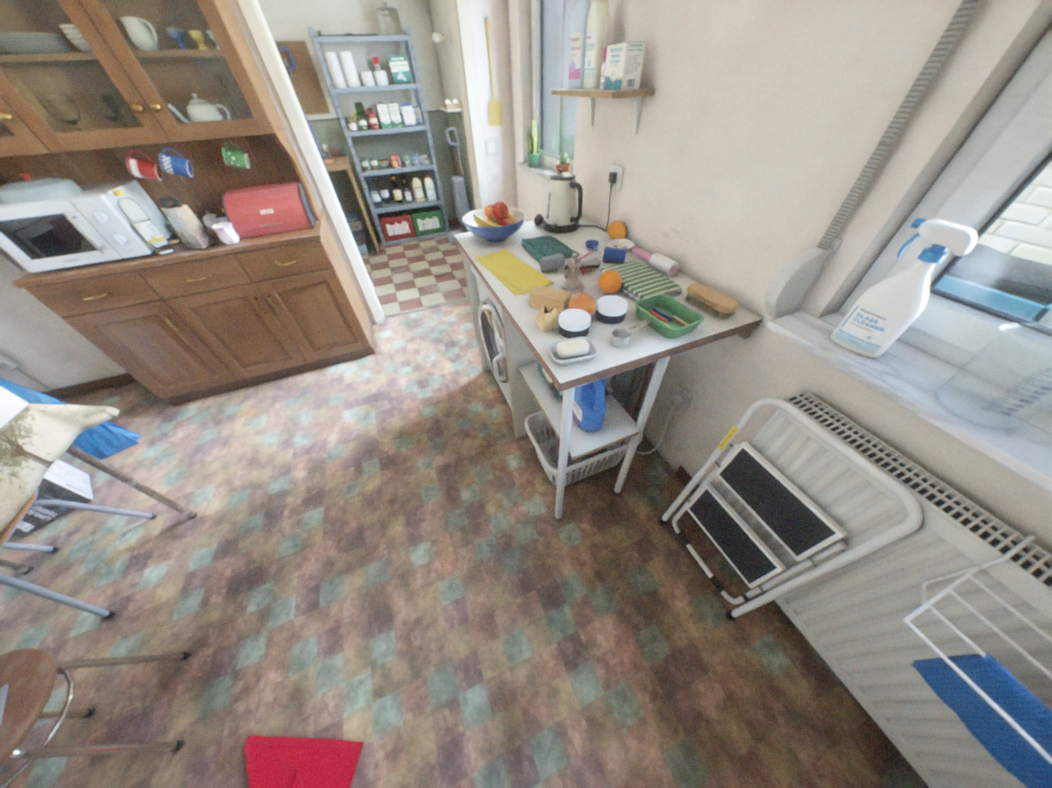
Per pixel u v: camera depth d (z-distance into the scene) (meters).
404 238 3.978
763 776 0.907
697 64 0.924
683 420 1.430
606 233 1.502
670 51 0.987
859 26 0.621
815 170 0.747
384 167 3.534
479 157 2.172
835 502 0.819
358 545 1.402
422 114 3.528
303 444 1.807
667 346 0.881
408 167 3.514
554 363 0.847
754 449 0.964
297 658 1.133
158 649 1.165
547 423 1.792
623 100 1.214
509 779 0.921
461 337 2.491
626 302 0.962
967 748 0.705
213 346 1.910
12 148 1.284
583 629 1.163
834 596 0.896
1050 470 0.506
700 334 0.914
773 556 0.968
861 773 0.904
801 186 0.781
